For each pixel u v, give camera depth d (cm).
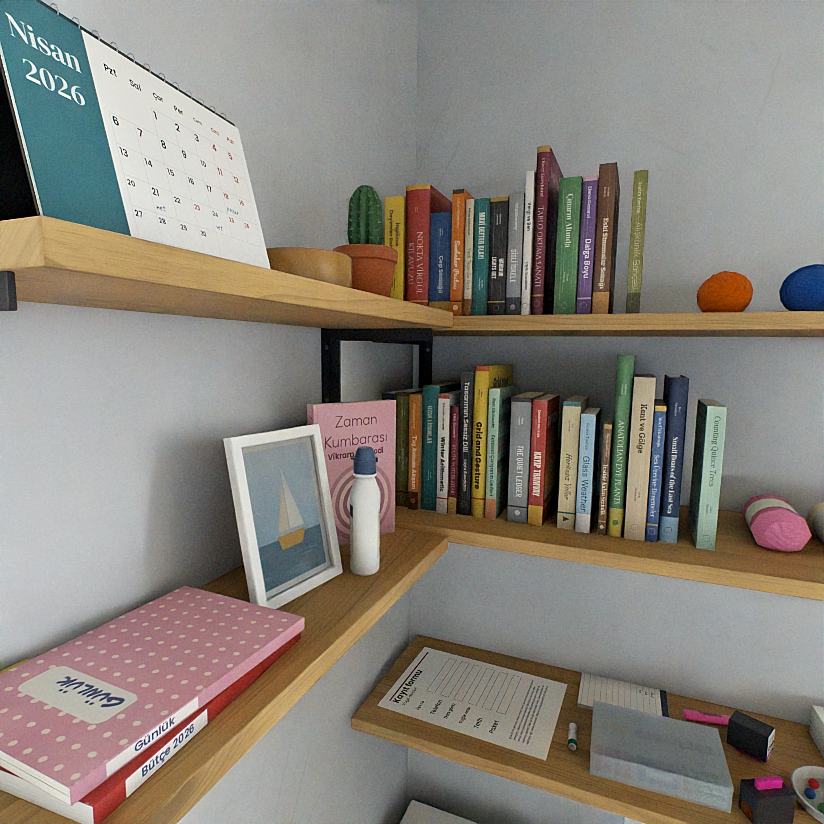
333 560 62.2
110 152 33.2
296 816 80.9
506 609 109.9
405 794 123.3
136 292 33.0
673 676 98.6
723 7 84.7
